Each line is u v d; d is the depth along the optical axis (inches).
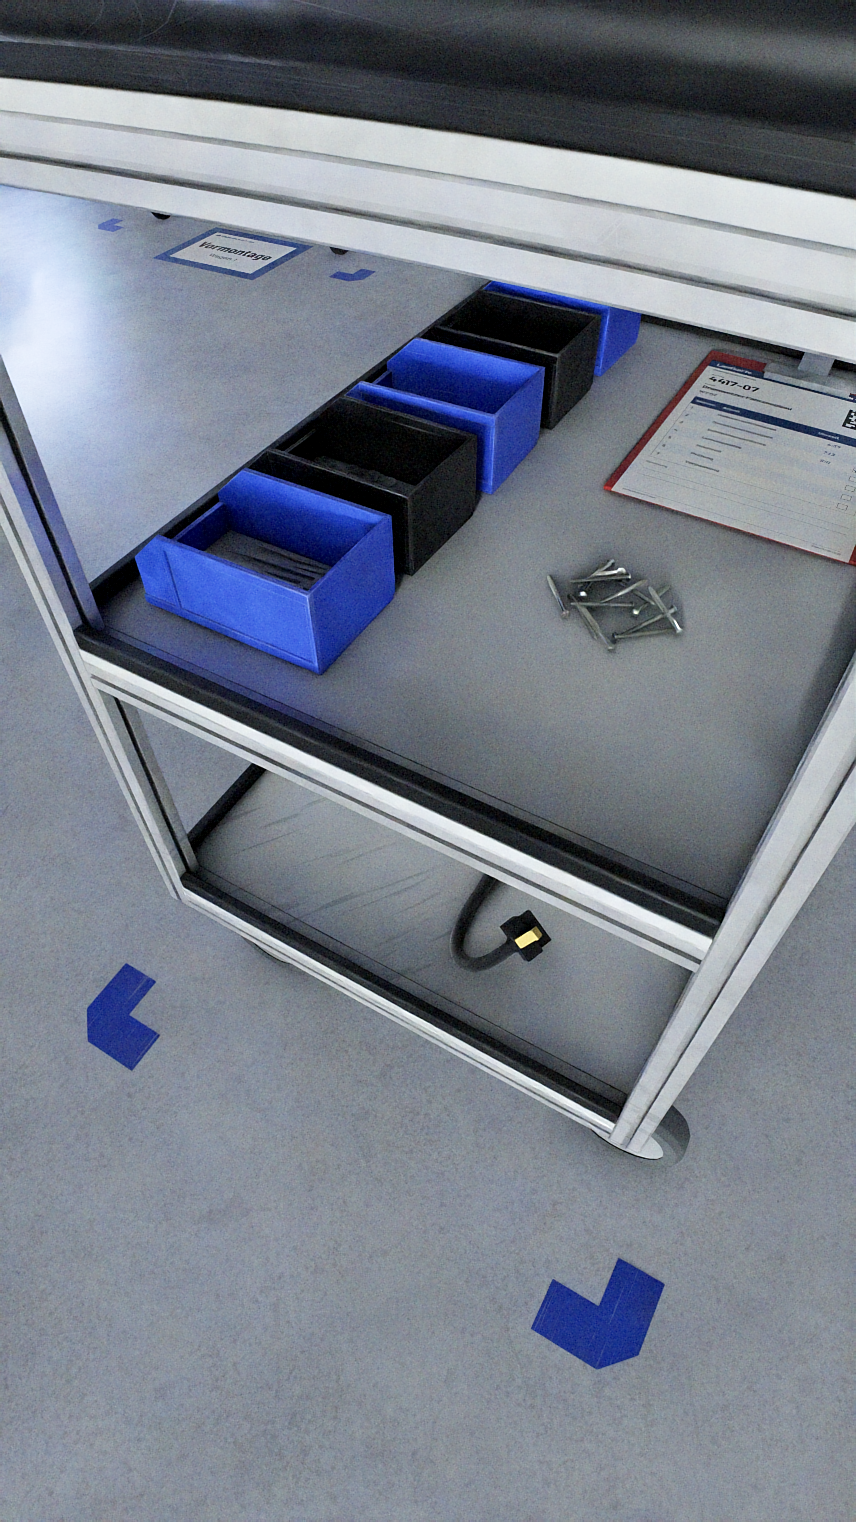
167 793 31.84
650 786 21.59
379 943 33.62
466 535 28.42
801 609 25.96
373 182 10.99
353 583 23.72
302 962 34.00
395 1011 32.39
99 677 26.05
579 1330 31.70
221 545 27.33
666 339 37.97
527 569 27.24
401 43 6.79
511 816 20.15
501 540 28.23
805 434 32.29
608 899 19.78
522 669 24.31
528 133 9.66
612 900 19.72
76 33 8.22
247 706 22.47
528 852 20.14
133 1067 38.31
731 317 9.95
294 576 25.95
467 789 21.56
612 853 20.30
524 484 30.37
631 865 20.08
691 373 35.85
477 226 11.07
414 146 10.41
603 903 20.03
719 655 24.66
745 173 8.88
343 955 33.29
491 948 33.45
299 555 26.96
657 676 24.11
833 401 33.98
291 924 34.17
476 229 11.11
